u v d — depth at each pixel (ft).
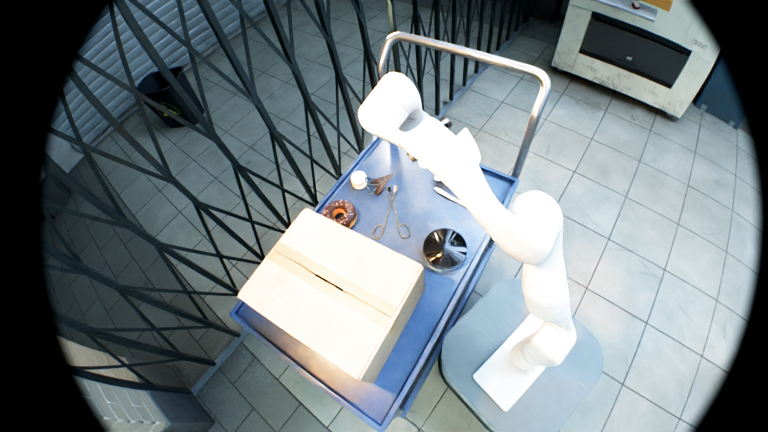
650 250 4.792
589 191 5.454
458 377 3.350
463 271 2.716
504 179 3.142
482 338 3.527
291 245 2.414
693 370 3.818
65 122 6.660
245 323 2.617
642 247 4.834
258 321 2.667
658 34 5.073
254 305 2.199
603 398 3.856
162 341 4.821
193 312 5.036
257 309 2.182
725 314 4.104
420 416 4.016
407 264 2.243
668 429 3.503
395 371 2.372
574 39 6.226
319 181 6.159
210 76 8.548
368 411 2.247
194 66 2.451
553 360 2.399
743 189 5.117
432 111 6.826
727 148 5.630
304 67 8.168
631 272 4.656
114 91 7.469
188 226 5.941
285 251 2.392
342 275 2.250
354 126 4.508
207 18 2.297
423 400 4.112
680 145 5.771
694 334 4.061
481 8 5.887
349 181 3.332
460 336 3.563
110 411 2.608
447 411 4.015
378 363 2.185
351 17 9.302
